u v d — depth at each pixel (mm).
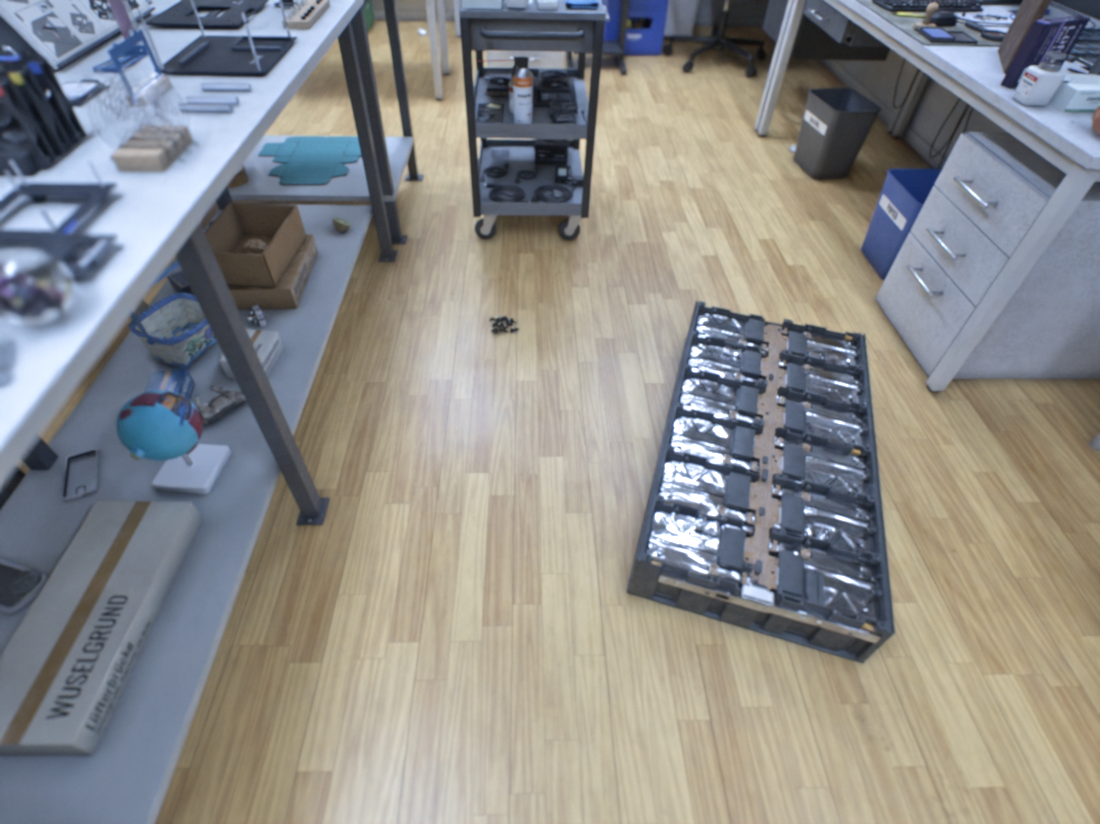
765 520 1334
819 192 2740
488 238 2386
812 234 2476
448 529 1459
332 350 1909
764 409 1576
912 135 3114
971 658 1267
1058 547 1460
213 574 1149
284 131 3090
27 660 973
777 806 1074
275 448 1275
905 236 2100
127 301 704
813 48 3045
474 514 1491
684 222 2523
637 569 1266
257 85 1173
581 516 1494
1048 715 1191
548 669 1233
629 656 1255
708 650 1267
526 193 2359
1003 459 1652
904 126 3137
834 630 1194
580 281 2205
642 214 2563
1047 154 1422
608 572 1388
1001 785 1105
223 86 1139
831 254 2371
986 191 1636
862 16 2203
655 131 3191
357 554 1407
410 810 1059
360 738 1137
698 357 1716
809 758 1129
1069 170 1365
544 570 1388
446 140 3054
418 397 1771
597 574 1384
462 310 2069
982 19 2065
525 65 1972
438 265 2259
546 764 1113
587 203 2245
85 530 1143
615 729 1157
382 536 1442
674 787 1091
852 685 1223
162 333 1569
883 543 1282
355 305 2076
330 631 1278
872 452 1453
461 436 1669
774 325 1838
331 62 3862
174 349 1471
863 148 3093
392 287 2154
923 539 1468
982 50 1816
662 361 1906
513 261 2289
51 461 1319
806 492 1391
